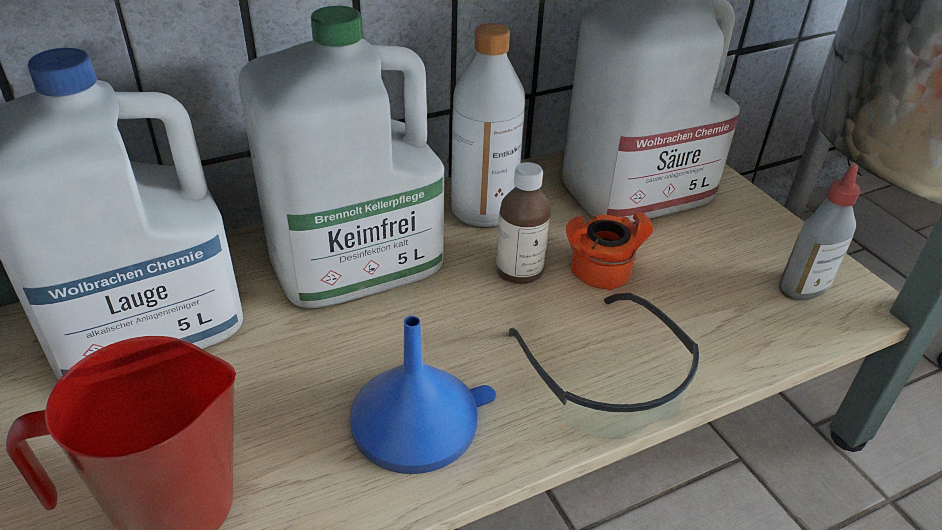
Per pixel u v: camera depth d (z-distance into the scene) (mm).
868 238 1341
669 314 852
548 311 850
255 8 831
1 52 748
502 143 885
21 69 765
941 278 797
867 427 950
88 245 657
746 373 787
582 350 806
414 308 848
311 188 738
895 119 946
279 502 656
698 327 838
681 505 917
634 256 877
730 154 1349
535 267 870
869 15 960
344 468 684
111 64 799
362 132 724
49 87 615
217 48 839
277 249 809
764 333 834
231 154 924
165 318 740
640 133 889
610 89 871
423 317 837
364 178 757
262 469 681
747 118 1311
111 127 633
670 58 835
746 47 1209
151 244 686
